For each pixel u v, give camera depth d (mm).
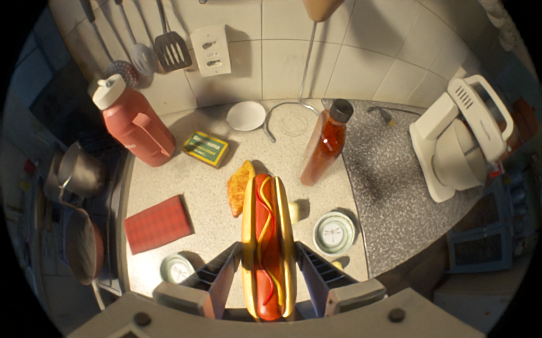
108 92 167
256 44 314
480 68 252
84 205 315
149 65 286
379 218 338
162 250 282
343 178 383
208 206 339
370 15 238
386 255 295
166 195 342
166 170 370
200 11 214
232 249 120
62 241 216
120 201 347
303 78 396
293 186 370
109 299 524
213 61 314
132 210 313
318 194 363
